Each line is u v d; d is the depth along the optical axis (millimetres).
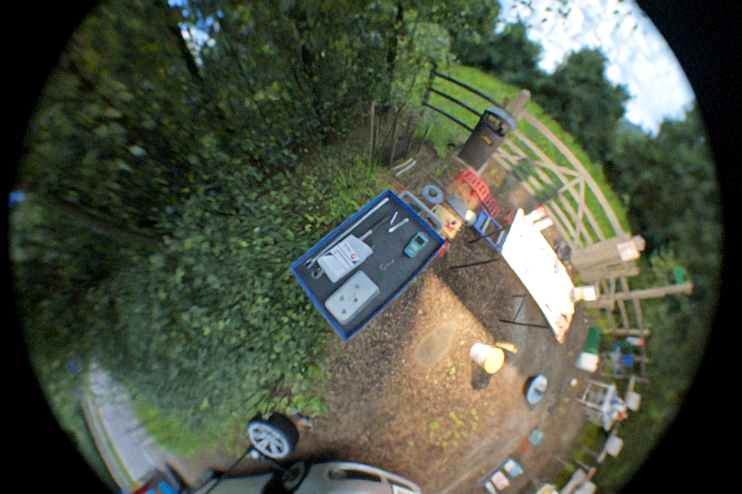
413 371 1187
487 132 1474
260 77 495
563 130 4226
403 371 1192
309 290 664
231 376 741
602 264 877
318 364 1144
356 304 635
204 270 714
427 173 1992
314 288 667
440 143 2197
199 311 567
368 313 631
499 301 1397
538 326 780
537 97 4423
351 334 586
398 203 821
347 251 646
